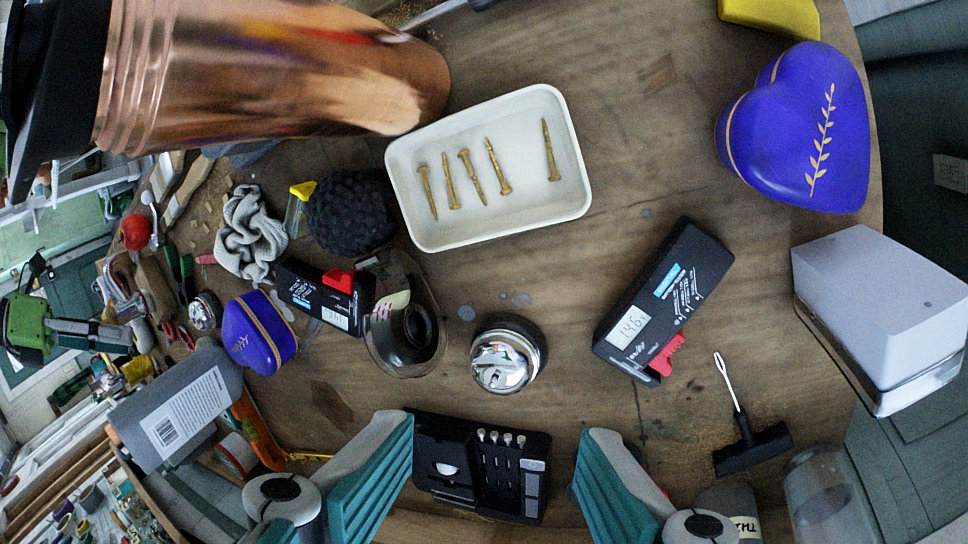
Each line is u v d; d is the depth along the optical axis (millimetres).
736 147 142
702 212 202
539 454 289
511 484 336
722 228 201
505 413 318
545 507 336
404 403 358
